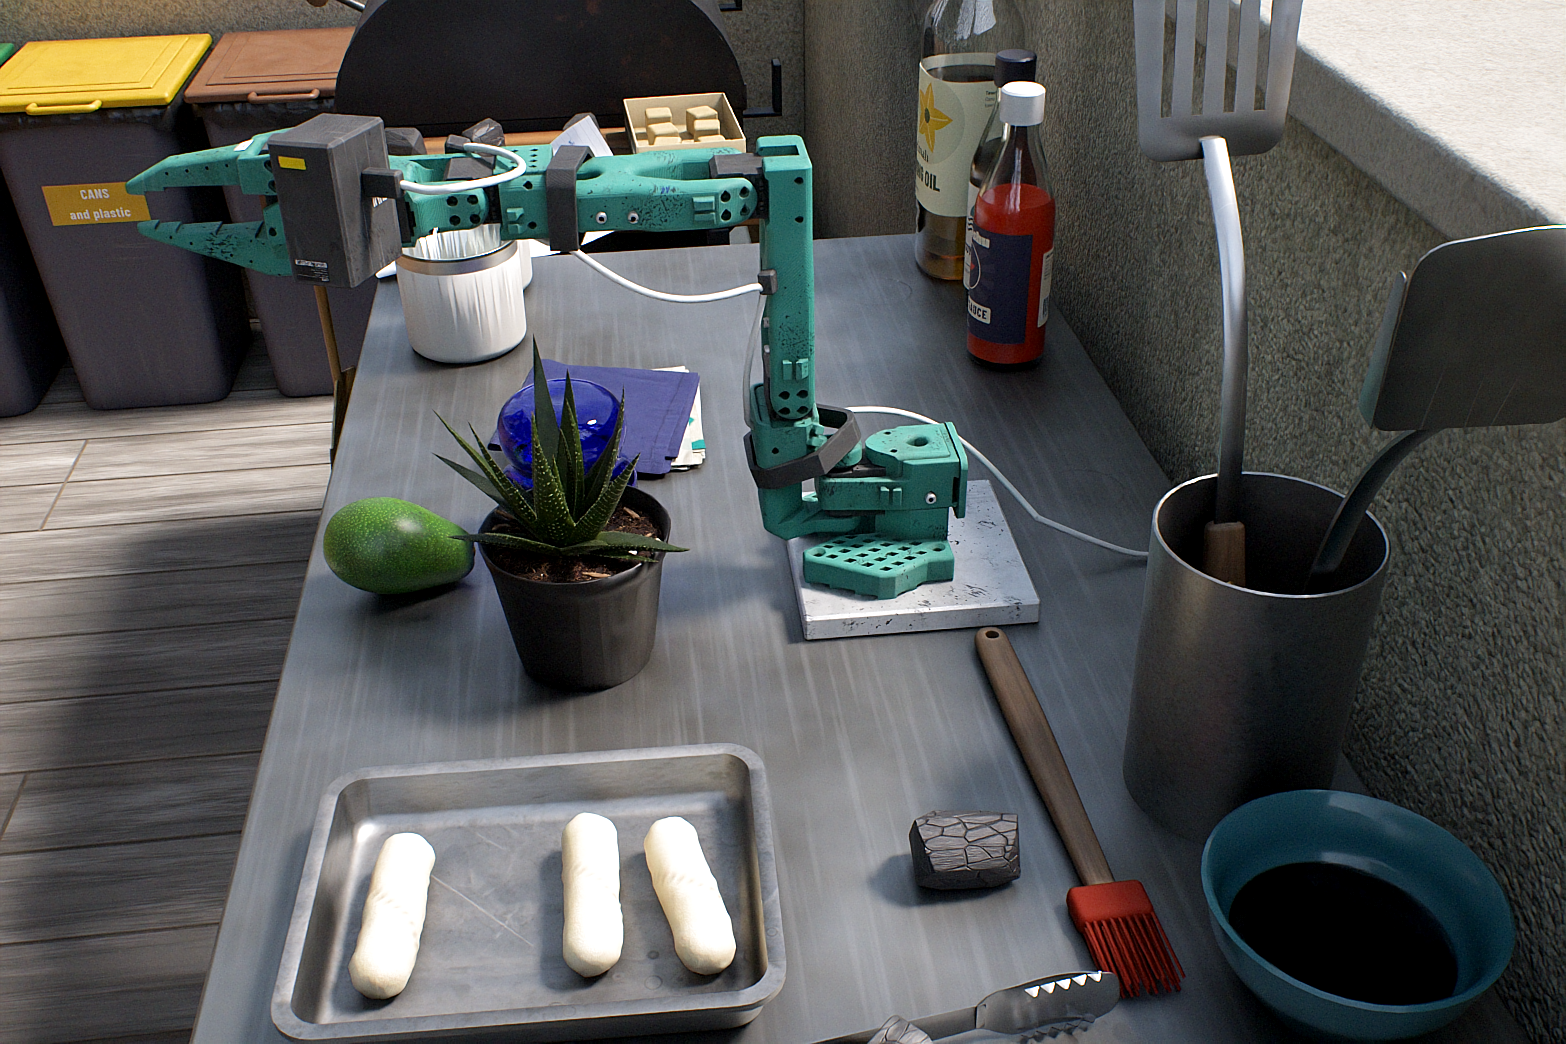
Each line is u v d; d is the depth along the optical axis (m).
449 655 0.871
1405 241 0.760
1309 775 0.714
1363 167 0.756
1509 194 0.636
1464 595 0.731
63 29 2.791
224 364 2.820
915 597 0.883
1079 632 0.880
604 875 0.688
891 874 0.723
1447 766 0.759
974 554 0.919
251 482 2.588
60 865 1.844
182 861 1.846
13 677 2.152
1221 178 0.698
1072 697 0.831
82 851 1.863
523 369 1.168
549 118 1.609
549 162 0.770
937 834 0.701
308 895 0.677
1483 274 0.493
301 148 0.658
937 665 0.856
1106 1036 0.644
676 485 1.022
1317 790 0.686
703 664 0.860
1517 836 0.702
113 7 2.781
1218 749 0.704
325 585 0.931
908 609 0.873
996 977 0.671
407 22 1.536
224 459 2.654
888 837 0.744
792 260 0.794
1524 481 0.674
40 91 2.493
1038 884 0.717
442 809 0.752
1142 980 0.663
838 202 2.681
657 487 1.021
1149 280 1.133
